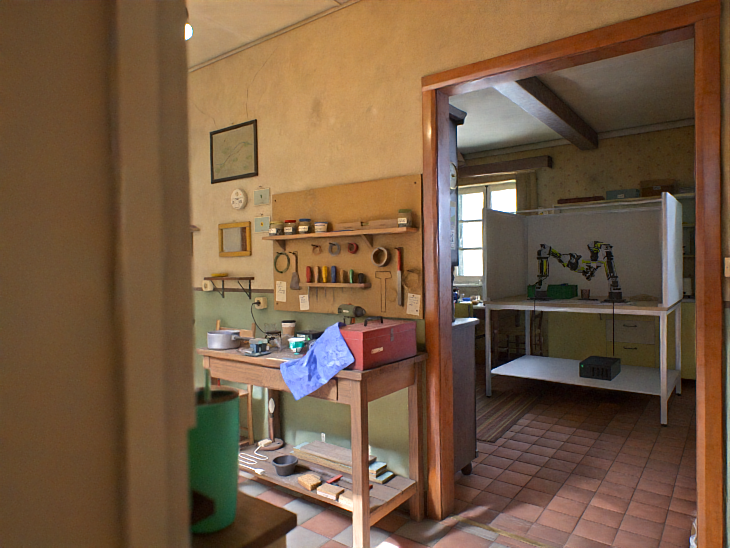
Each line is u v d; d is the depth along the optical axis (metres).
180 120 0.385
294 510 2.468
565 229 5.041
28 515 0.301
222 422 0.681
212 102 3.337
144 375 0.347
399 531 2.259
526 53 2.048
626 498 2.537
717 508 1.691
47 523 0.309
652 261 4.574
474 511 2.429
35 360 0.304
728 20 1.656
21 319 0.298
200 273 3.460
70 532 0.320
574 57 1.969
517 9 2.081
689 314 4.562
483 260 4.438
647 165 5.133
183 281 0.386
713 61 1.671
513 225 5.036
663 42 1.846
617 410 4.026
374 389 2.074
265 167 3.036
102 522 0.336
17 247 0.297
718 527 1.690
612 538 2.175
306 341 2.676
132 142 0.340
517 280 5.120
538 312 5.840
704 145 1.691
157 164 0.355
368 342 2.003
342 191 2.653
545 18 2.013
